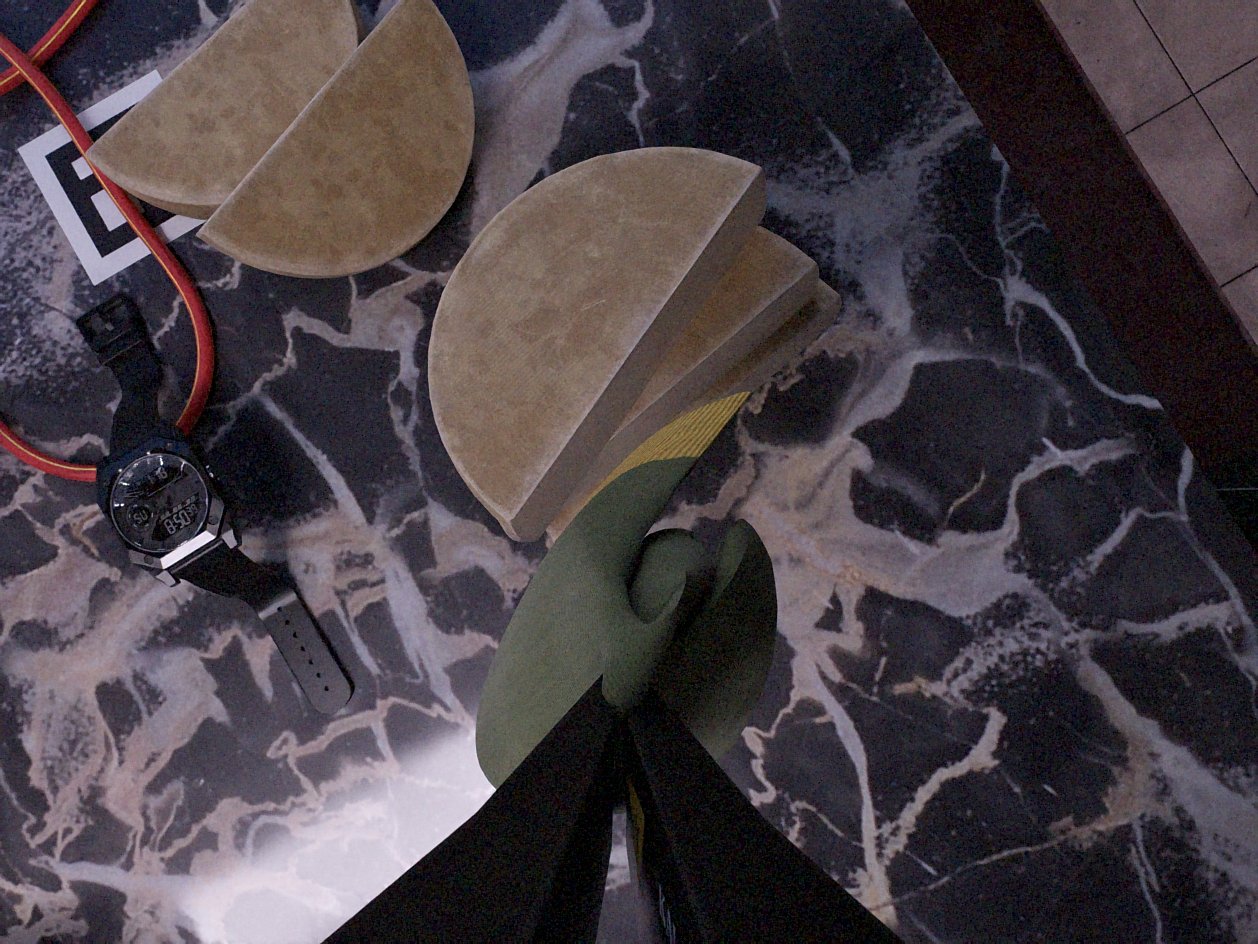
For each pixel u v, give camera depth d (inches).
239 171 15.53
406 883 2.96
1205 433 50.80
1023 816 15.70
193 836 16.10
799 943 2.70
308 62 15.58
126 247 16.62
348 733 16.11
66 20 16.56
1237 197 51.33
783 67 16.42
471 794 15.99
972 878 15.67
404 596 16.19
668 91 16.46
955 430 16.03
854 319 16.17
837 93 16.37
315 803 16.07
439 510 16.24
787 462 16.09
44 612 16.37
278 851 16.05
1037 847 15.67
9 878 16.17
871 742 15.83
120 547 16.38
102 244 16.63
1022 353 16.06
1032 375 16.04
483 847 3.17
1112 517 15.88
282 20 15.58
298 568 16.27
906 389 16.09
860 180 16.29
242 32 15.57
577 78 16.52
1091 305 16.06
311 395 16.40
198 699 16.21
